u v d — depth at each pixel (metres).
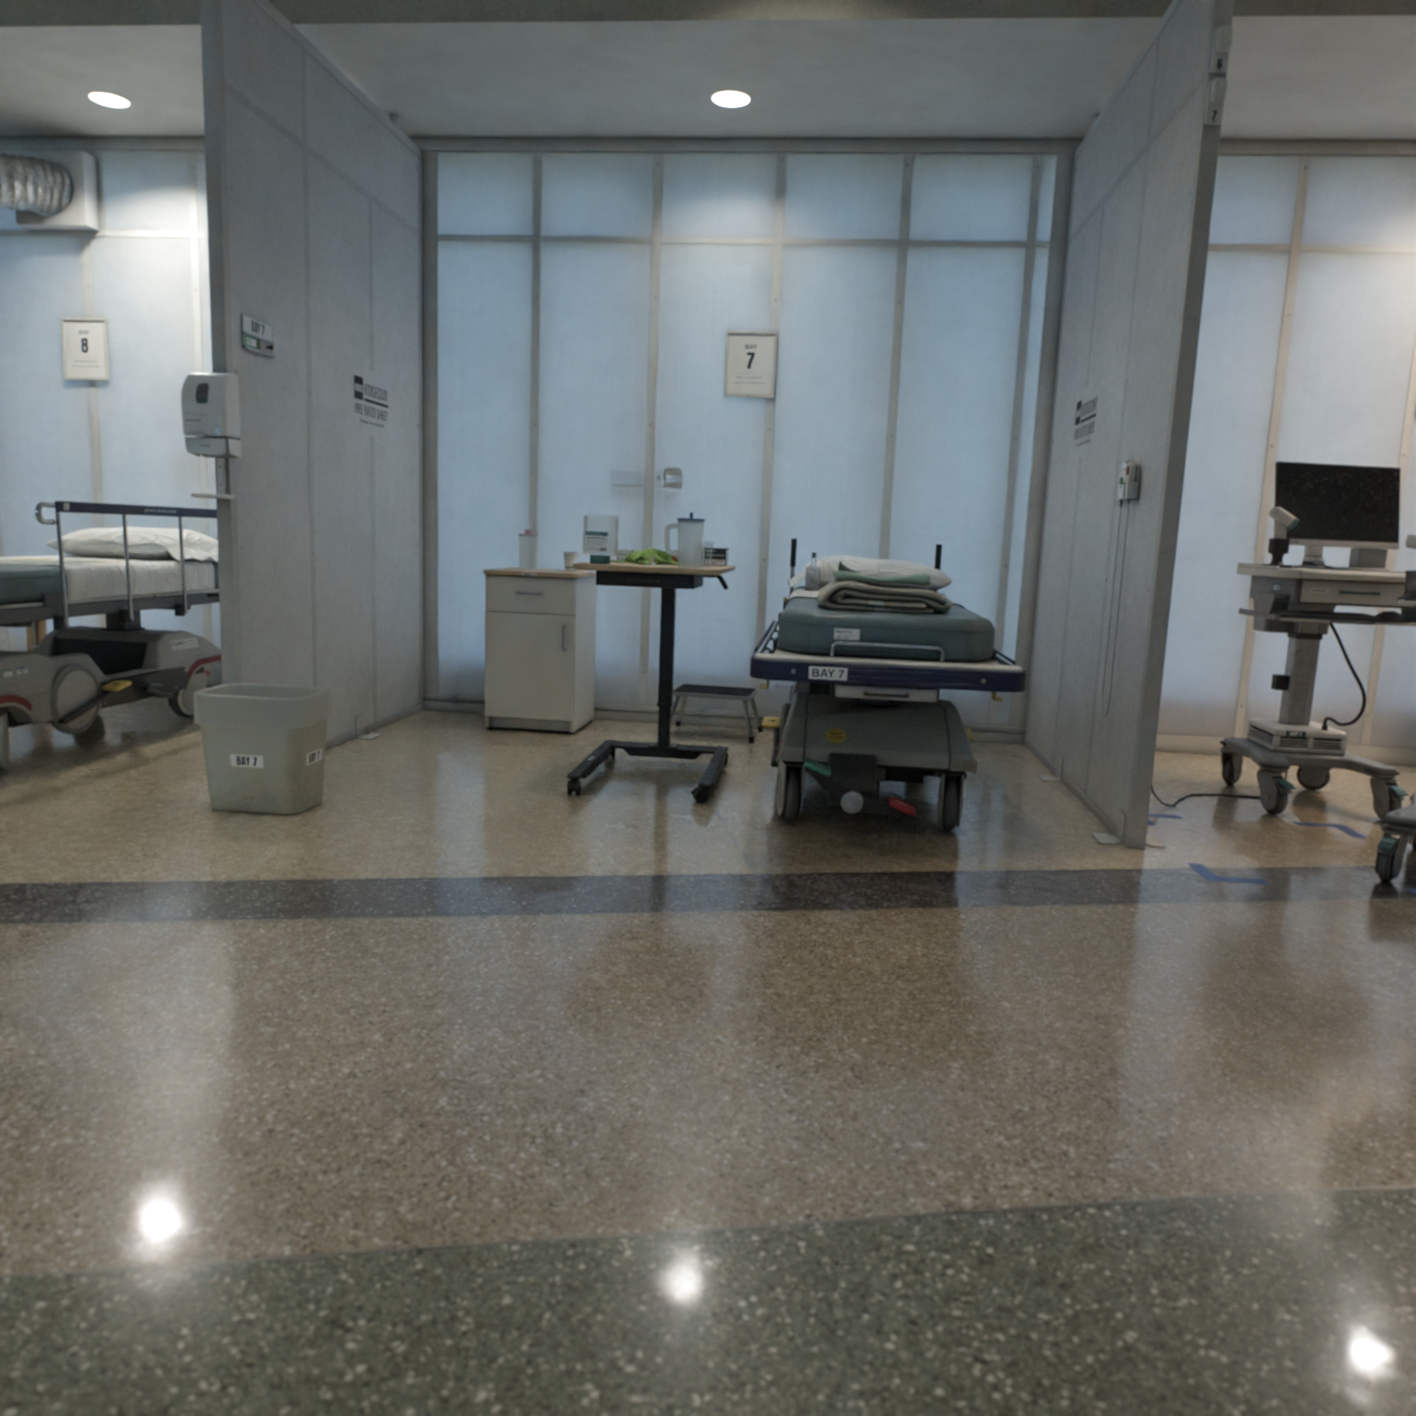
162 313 5.351
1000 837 3.502
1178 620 5.061
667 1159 1.617
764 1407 1.161
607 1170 1.583
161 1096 1.736
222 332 3.540
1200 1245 1.464
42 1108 1.687
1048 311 4.909
